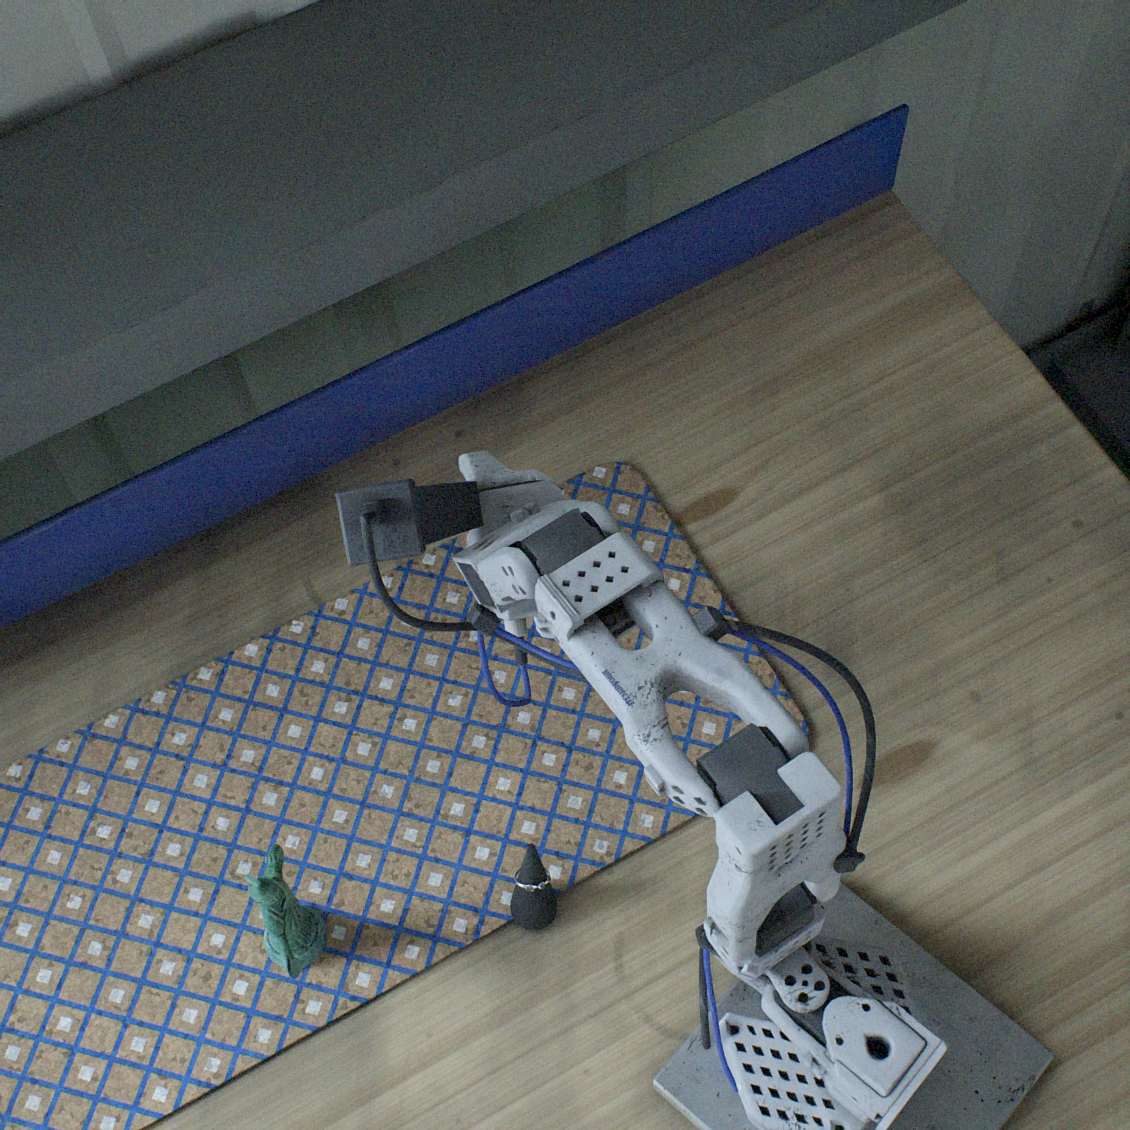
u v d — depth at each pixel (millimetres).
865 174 1169
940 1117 927
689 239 1122
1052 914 988
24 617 1083
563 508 860
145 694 1059
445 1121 949
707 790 754
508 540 850
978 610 1068
